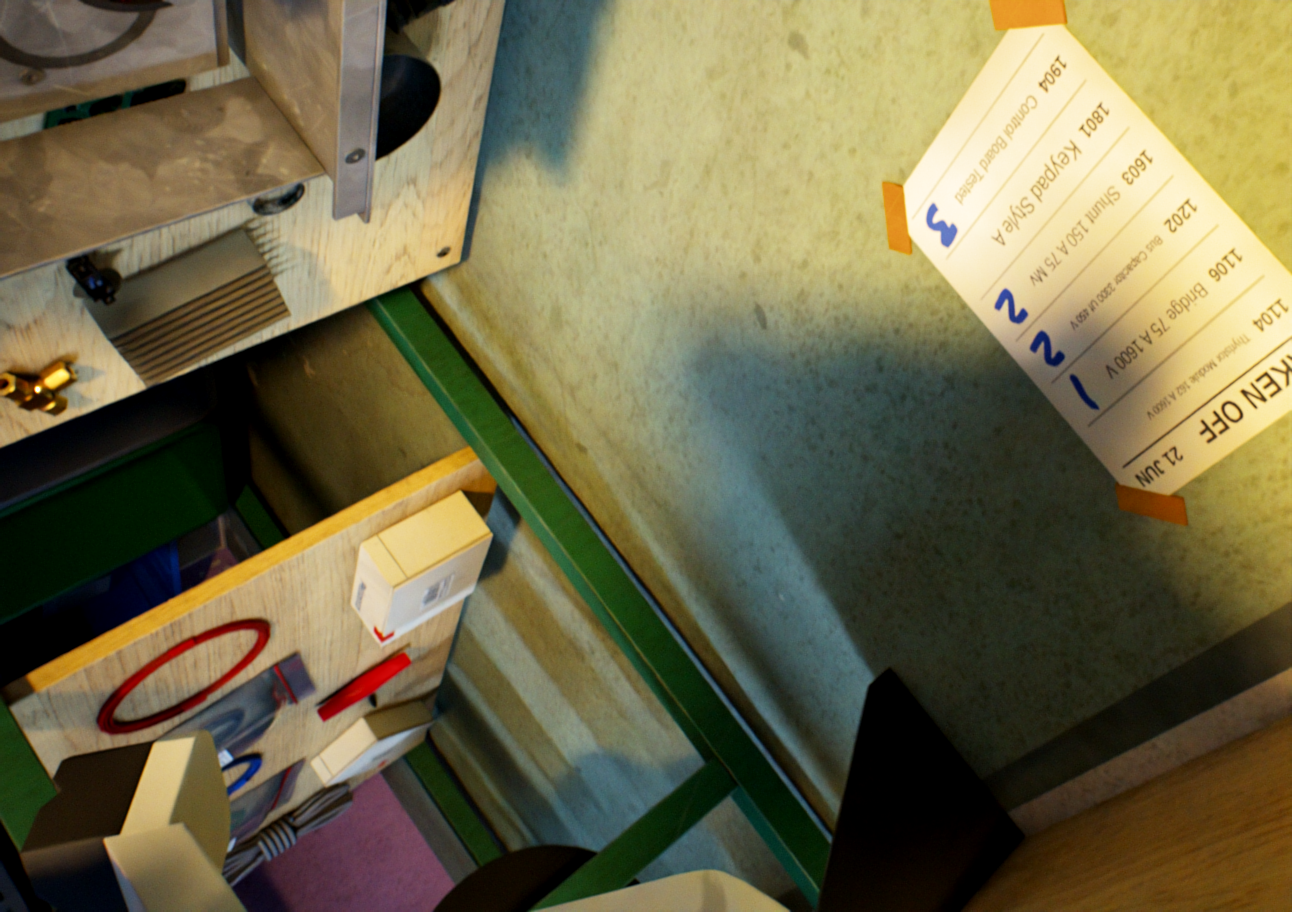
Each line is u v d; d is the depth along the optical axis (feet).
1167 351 1.620
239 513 5.813
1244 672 1.785
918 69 1.730
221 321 2.359
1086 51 1.511
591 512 3.221
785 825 2.912
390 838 6.762
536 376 3.099
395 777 6.656
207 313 2.328
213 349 2.423
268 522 5.814
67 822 0.426
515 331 3.072
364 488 4.652
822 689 2.732
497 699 4.602
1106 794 2.150
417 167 2.568
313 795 4.900
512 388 3.240
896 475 2.186
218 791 0.482
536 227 2.753
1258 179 1.427
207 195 1.563
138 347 2.265
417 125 2.278
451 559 3.198
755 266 2.217
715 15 1.994
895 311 1.993
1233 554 1.702
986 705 2.297
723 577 2.840
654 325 2.567
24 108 1.473
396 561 3.125
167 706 3.094
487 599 4.166
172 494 5.635
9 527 5.285
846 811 2.267
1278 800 1.464
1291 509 1.598
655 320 2.555
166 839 0.419
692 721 2.964
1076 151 1.585
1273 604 1.690
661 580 3.092
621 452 2.939
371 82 1.424
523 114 2.576
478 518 3.285
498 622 4.189
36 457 4.581
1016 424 1.903
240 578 2.825
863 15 1.761
